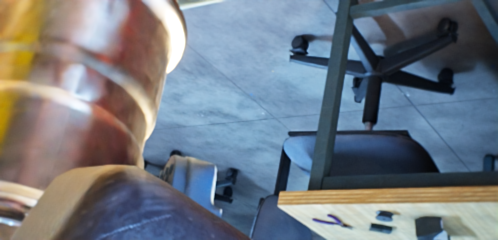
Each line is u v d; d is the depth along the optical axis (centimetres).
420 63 263.5
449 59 257.5
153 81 21.3
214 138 365.5
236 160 388.3
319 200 188.0
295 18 251.3
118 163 19.1
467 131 306.6
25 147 17.6
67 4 20.1
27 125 17.9
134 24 20.9
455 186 175.9
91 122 18.7
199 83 311.4
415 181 182.0
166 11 22.1
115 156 19.0
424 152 218.6
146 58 21.0
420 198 173.2
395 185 184.5
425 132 314.8
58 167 17.7
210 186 17.7
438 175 179.4
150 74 21.1
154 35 21.6
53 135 18.0
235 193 440.0
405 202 174.8
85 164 18.1
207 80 307.4
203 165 18.2
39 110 18.2
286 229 232.9
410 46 254.3
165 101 335.1
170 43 22.9
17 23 19.7
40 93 18.5
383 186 186.2
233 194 442.5
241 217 484.2
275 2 244.6
